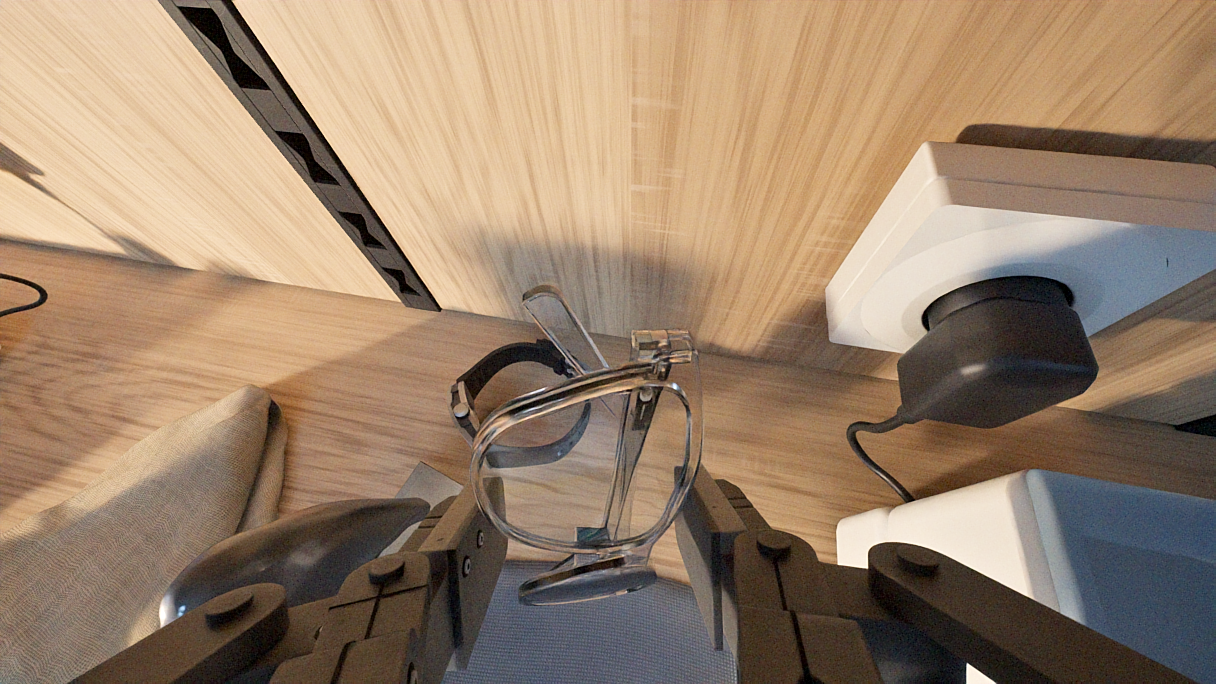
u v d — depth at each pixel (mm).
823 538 241
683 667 214
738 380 291
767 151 161
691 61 139
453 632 73
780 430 273
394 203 231
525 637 223
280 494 262
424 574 64
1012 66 123
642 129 164
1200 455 255
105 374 315
